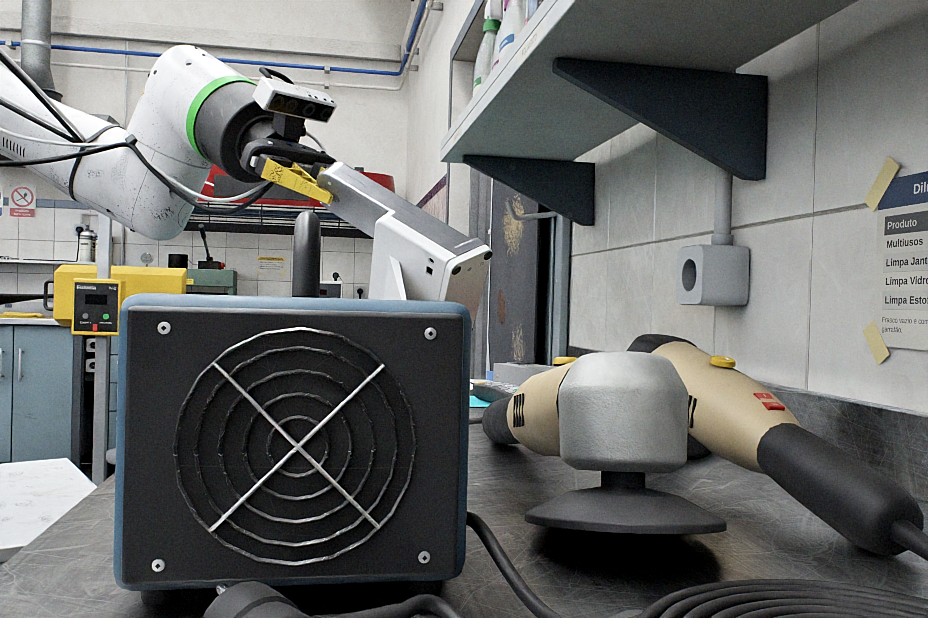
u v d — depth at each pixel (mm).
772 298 883
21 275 4740
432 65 3939
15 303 4699
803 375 822
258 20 4961
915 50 676
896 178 688
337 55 4999
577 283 1571
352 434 380
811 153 818
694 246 939
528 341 1718
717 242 949
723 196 949
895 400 689
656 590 418
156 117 903
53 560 438
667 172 1166
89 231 4637
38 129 920
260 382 370
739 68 967
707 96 884
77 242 4793
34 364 4144
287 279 5016
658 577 438
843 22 772
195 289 4918
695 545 499
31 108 927
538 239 1664
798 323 833
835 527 508
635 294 1274
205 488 367
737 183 965
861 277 737
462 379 394
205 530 369
